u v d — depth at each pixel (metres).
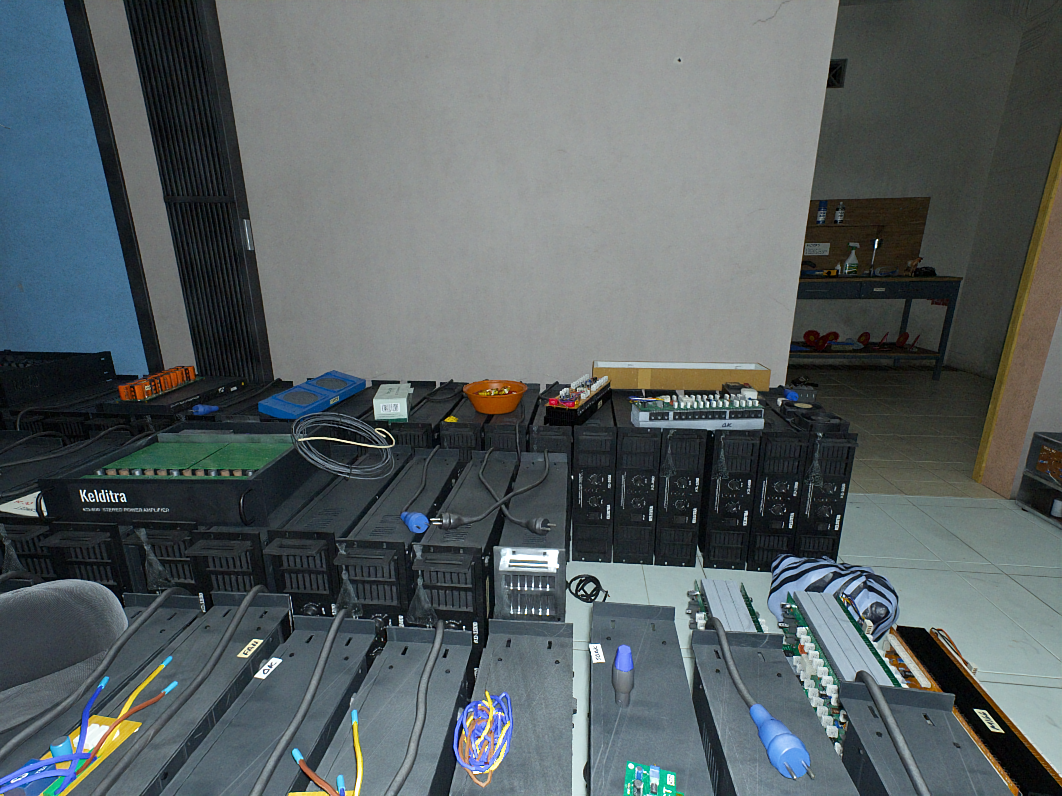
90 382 2.373
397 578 1.055
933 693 0.689
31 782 0.579
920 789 0.575
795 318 4.998
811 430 1.717
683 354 2.295
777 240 2.137
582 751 1.162
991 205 4.501
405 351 2.410
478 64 2.068
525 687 0.724
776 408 1.991
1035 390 2.214
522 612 1.047
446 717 0.679
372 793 0.587
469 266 2.279
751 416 1.752
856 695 0.706
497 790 0.589
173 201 2.232
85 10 2.151
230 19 2.110
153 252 2.395
